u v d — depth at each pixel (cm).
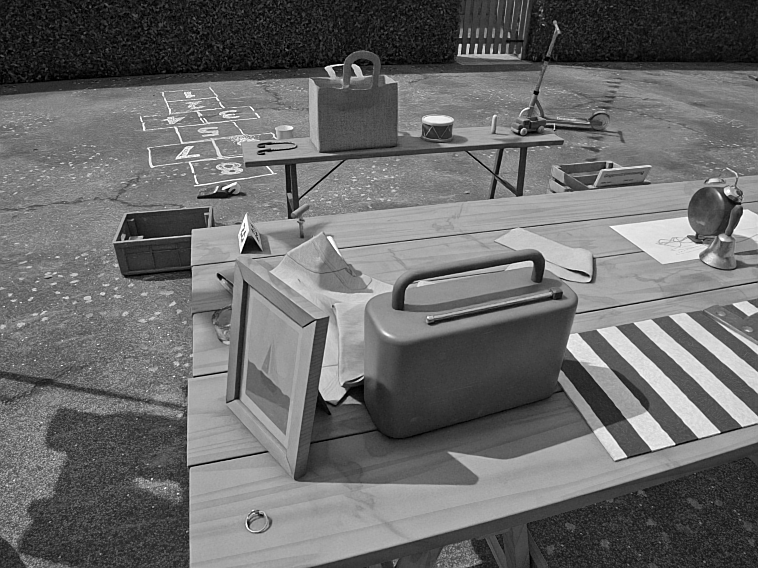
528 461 60.4
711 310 85.1
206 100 488.4
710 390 70.2
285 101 489.1
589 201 123.9
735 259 102.1
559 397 69.2
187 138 392.0
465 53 693.0
